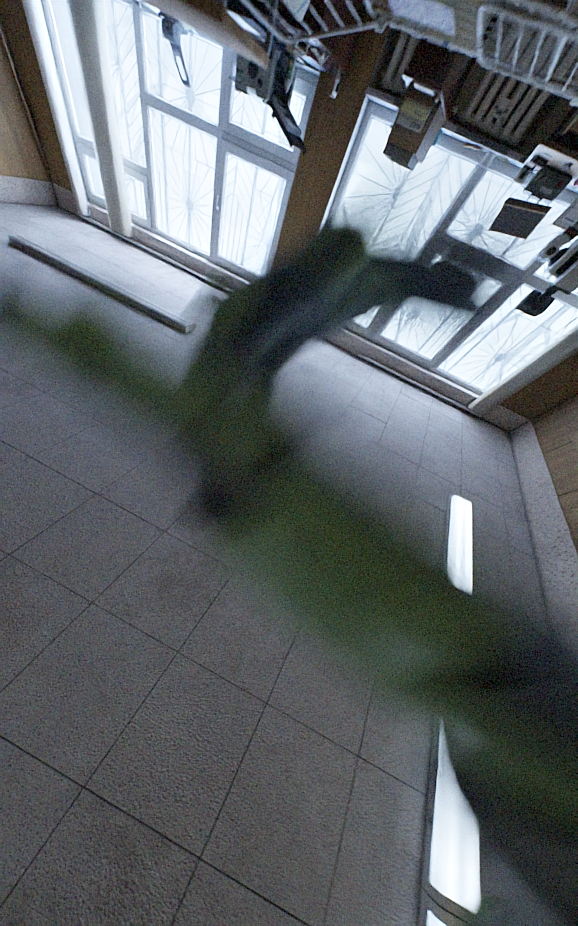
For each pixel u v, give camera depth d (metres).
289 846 0.951
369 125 2.395
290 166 2.785
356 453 2.456
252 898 0.865
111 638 1.159
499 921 0.056
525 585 2.055
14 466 1.491
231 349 0.057
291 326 0.062
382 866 0.985
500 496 2.705
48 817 0.848
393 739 1.227
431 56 1.611
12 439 1.585
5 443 1.560
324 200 2.791
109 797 0.905
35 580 1.207
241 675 1.211
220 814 0.950
